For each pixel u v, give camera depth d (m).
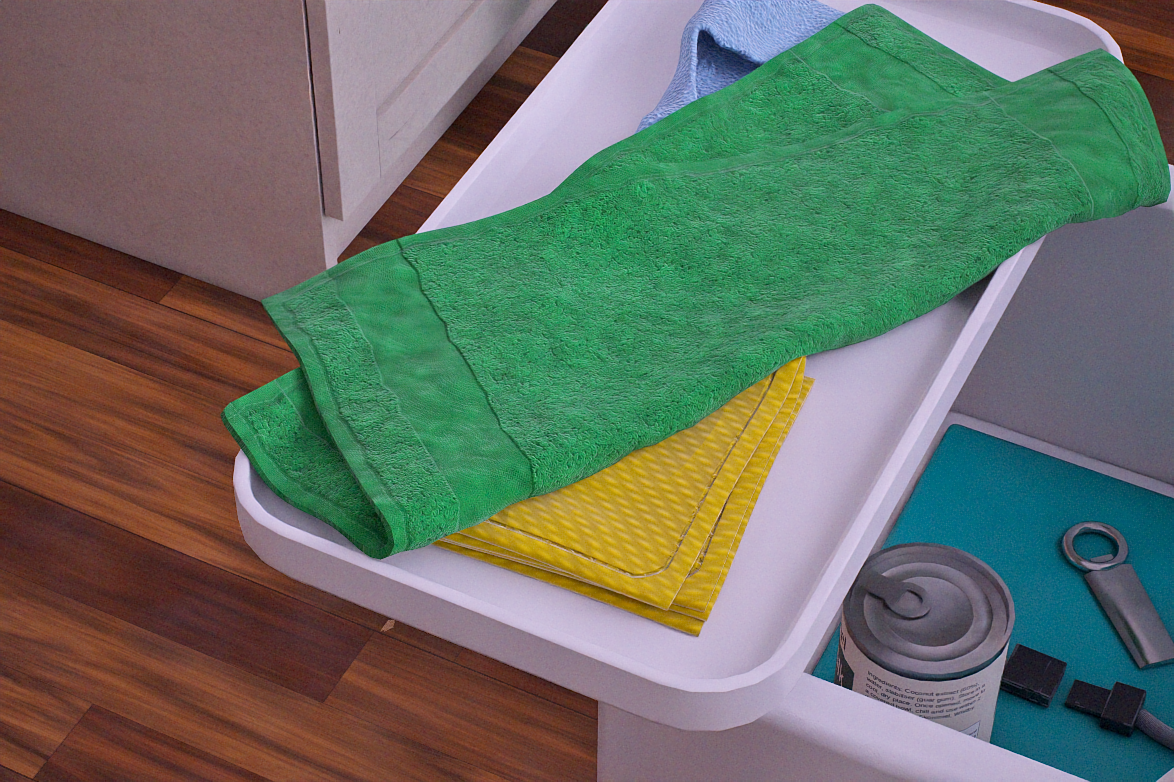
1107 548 1.266
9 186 2.184
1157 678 1.207
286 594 1.897
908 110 1.180
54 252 2.170
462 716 1.816
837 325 1.064
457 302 1.078
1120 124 1.163
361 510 0.990
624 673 0.943
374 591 0.984
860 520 0.994
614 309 1.082
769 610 0.984
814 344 1.058
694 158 1.155
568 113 1.203
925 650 1.083
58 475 1.984
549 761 1.788
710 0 1.218
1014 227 1.104
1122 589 1.242
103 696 1.828
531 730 1.808
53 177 2.146
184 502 1.964
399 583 0.973
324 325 1.064
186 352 2.083
